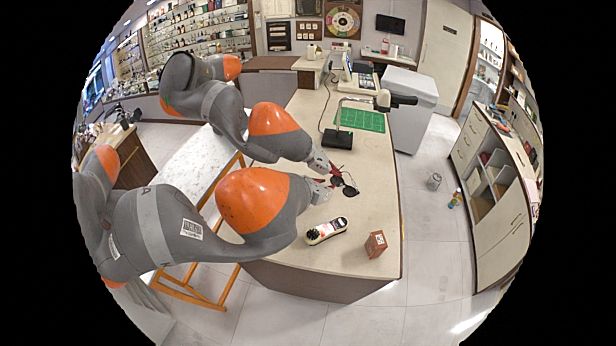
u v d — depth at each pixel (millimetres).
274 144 513
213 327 981
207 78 685
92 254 110
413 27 2340
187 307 1059
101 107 3884
